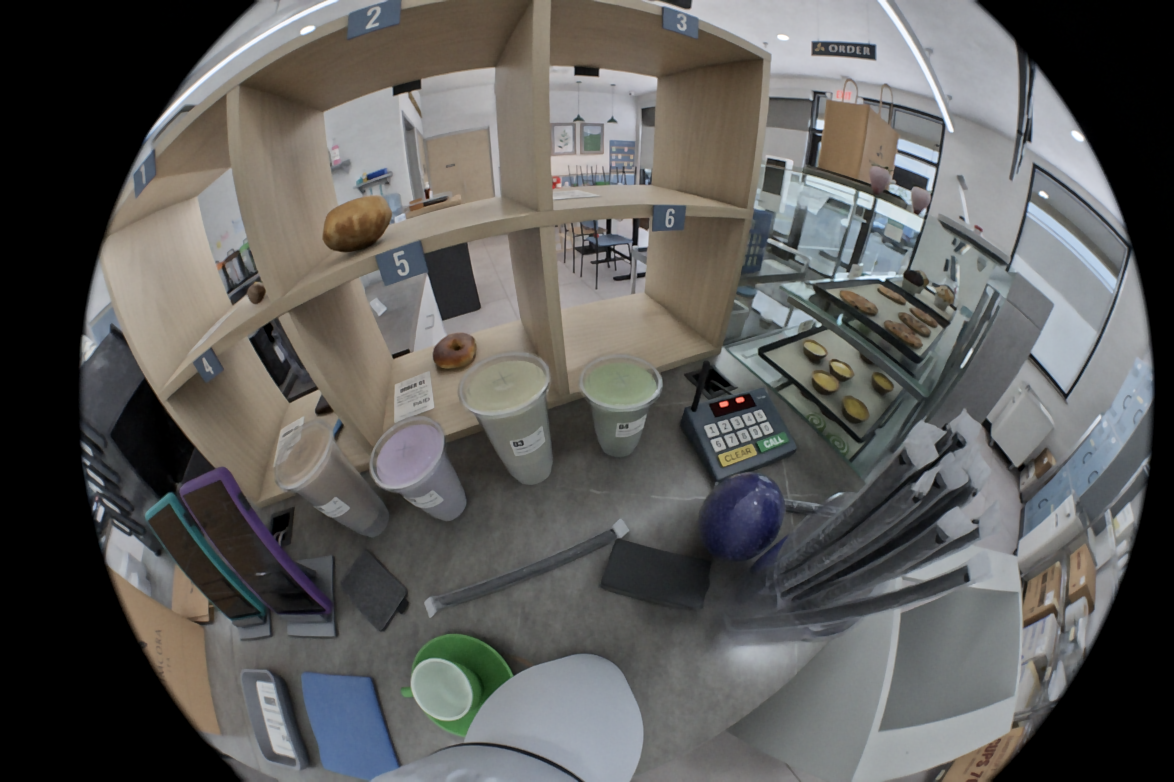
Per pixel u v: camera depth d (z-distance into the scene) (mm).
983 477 89
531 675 91
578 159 5117
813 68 1479
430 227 283
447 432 418
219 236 863
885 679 196
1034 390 936
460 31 135
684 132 418
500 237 4721
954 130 769
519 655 229
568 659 138
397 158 1743
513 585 287
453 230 252
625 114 4704
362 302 421
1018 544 672
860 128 357
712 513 271
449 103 2820
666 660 231
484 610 261
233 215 888
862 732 148
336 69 93
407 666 192
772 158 2790
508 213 291
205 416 172
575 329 625
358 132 1336
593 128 4715
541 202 277
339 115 1091
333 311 305
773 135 2759
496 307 2661
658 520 353
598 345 583
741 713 177
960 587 259
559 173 5180
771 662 216
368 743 95
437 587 271
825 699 281
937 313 478
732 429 418
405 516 331
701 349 583
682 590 269
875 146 384
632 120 4857
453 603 261
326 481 215
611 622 263
